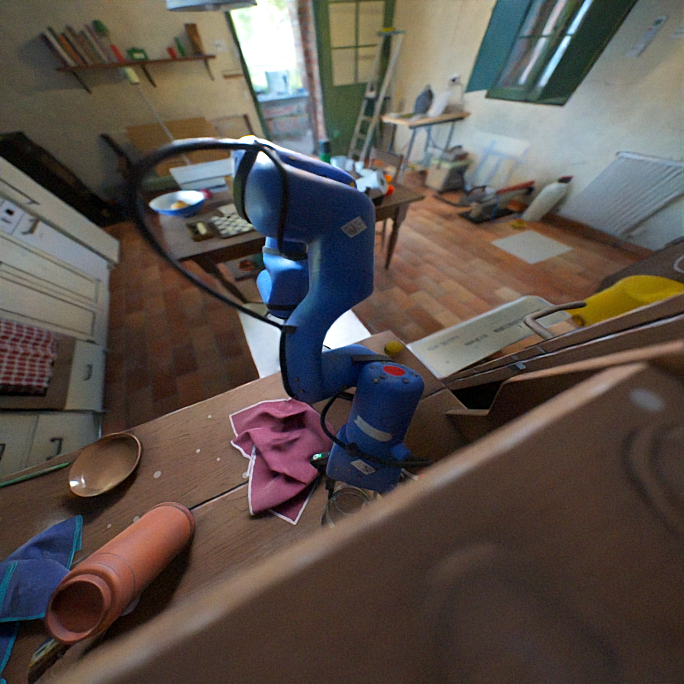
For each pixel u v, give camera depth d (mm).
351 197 217
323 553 80
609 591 71
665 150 1532
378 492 313
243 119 2749
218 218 1196
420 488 92
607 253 1936
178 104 2516
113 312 1775
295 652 67
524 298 969
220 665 66
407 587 74
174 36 2129
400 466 229
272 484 368
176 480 391
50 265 1470
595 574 73
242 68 2470
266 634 69
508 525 82
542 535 80
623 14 1404
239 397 478
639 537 78
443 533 81
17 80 2009
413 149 3220
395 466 228
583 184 1956
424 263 1970
